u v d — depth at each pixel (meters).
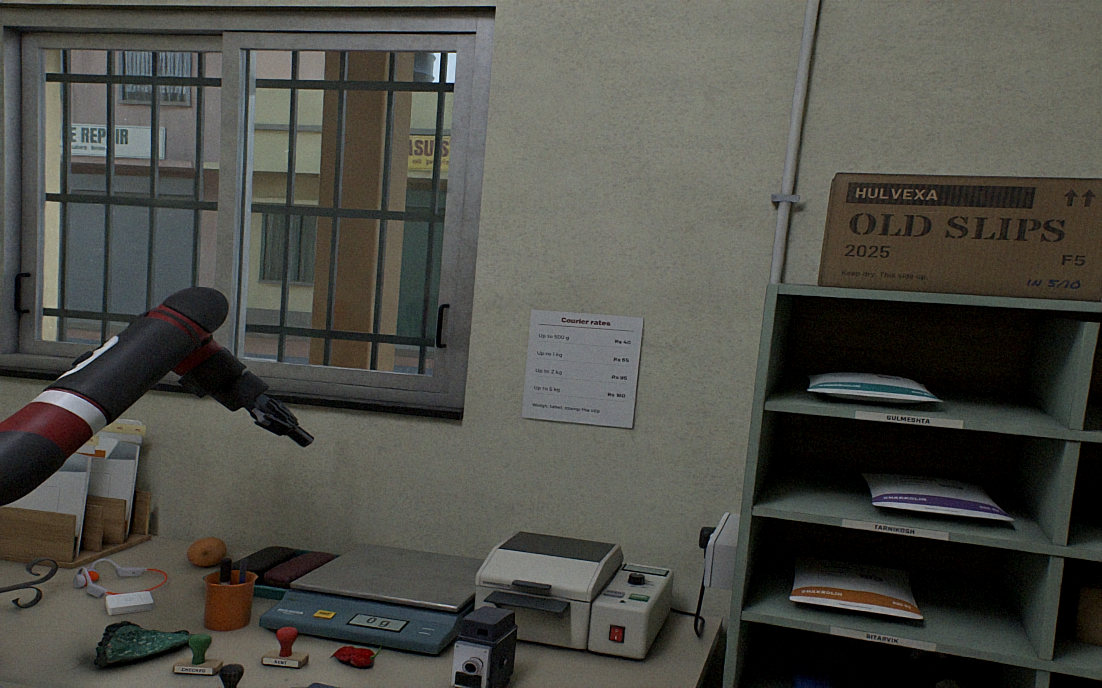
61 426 1.243
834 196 1.392
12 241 2.232
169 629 1.627
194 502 2.112
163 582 1.815
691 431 1.812
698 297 1.785
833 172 1.703
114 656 1.473
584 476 1.875
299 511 2.047
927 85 1.652
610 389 1.841
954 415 1.375
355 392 2.022
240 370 1.589
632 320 1.817
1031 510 1.482
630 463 1.849
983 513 1.387
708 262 1.774
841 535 1.740
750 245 1.752
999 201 1.348
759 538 1.641
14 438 1.205
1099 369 1.608
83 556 1.936
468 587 1.715
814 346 1.721
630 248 1.810
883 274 1.388
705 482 1.814
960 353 1.660
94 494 2.041
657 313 1.808
